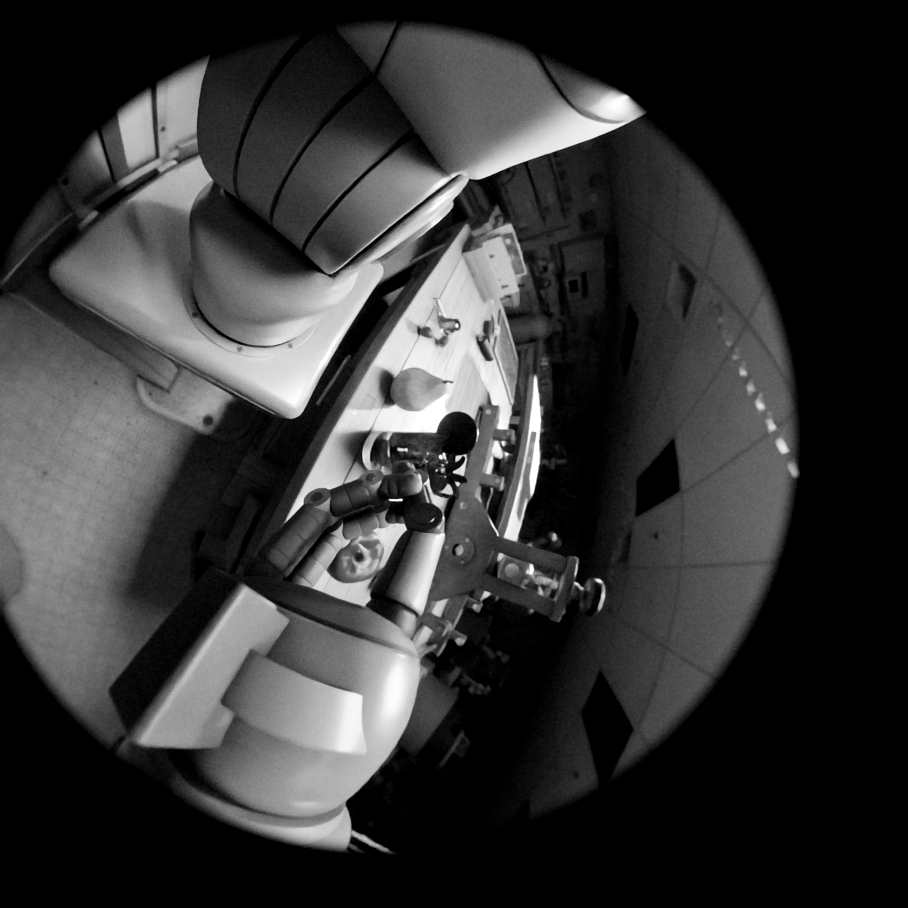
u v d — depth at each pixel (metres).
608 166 0.931
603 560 2.243
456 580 0.389
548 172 1.404
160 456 0.658
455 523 0.466
